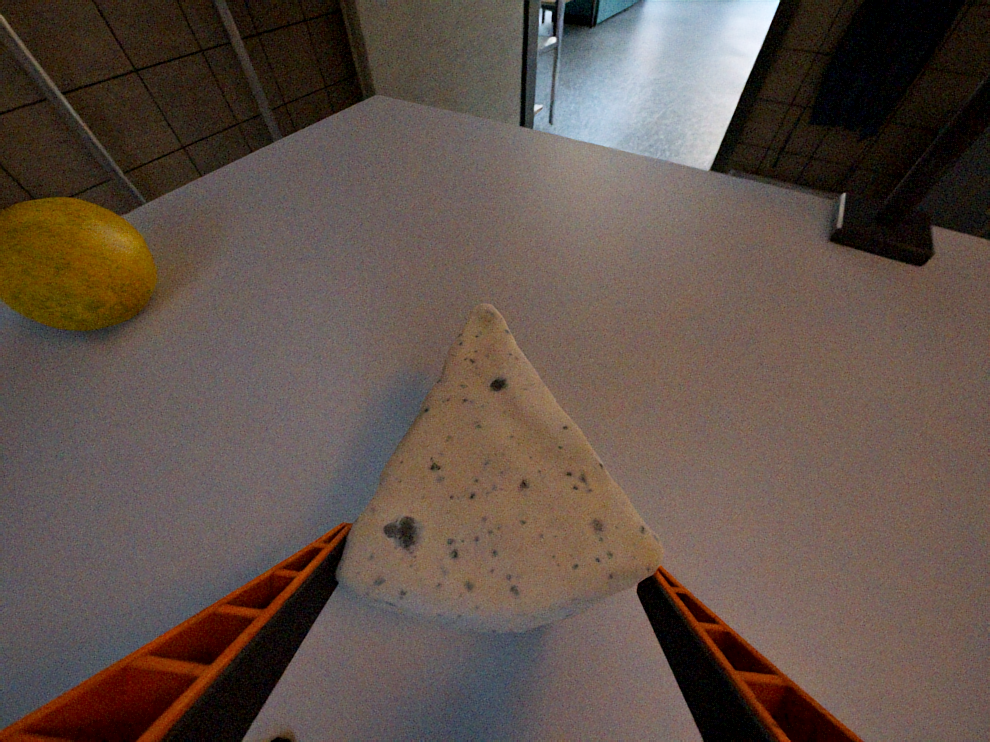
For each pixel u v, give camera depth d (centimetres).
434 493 10.6
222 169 37.4
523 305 24.6
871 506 16.5
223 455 18.8
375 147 39.4
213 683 5.9
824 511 16.4
